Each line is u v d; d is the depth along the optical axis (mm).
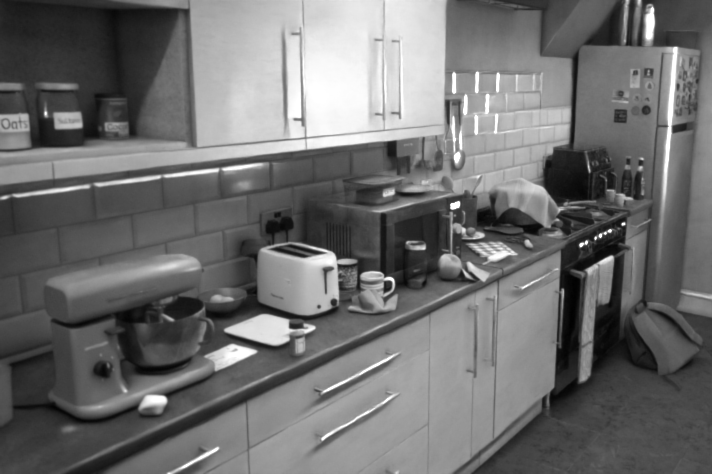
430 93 2795
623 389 3896
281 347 2020
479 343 2823
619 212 4130
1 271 1813
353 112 2423
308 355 1972
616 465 3145
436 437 2629
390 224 2504
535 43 4185
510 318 3032
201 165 2290
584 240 3635
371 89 2489
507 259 3019
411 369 2431
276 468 1928
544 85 4355
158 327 1682
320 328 2173
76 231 1967
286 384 1921
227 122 1981
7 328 1843
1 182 1502
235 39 1969
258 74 2053
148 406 1588
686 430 3473
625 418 3572
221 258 2405
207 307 2207
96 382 1594
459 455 2796
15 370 1819
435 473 2655
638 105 4480
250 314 2271
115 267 1663
